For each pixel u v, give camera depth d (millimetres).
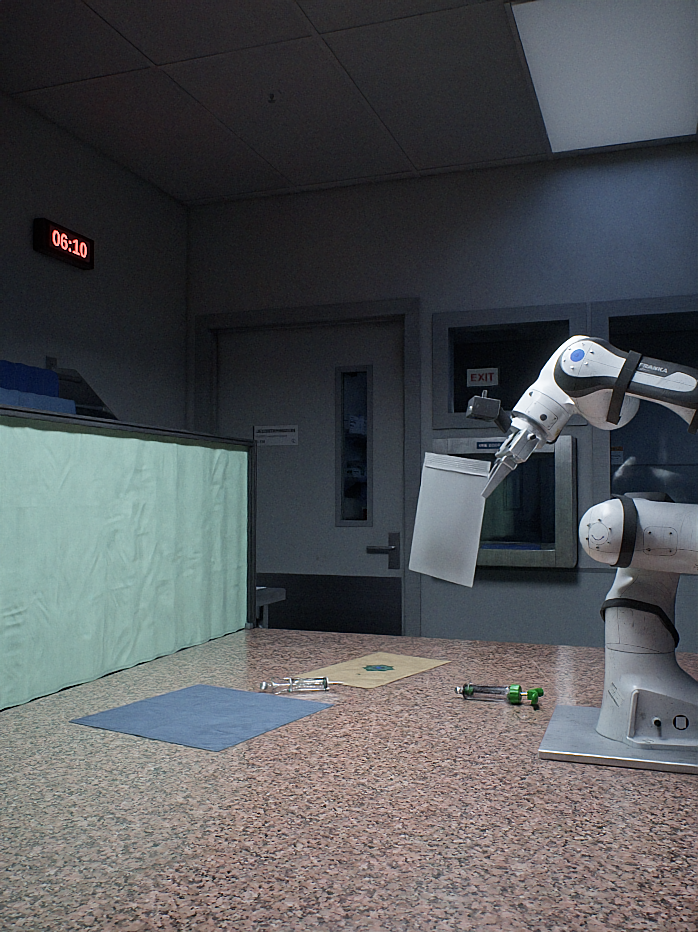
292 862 937
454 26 2700
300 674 1907
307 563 4162
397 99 3199
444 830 1026
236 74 3009
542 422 1423
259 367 4287
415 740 1402
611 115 3320
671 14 2622
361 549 4071
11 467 1638
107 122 3398
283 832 1020
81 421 1793
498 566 3782
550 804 1113
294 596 4178
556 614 3693
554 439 1460
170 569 2168
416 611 3892
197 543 2305
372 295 4030
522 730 1462
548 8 2590
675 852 963
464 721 1520
